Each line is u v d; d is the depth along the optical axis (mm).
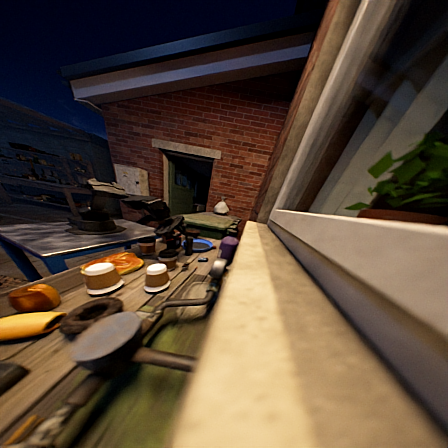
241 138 1617
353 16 290
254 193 1923
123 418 149
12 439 114
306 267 151
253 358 53
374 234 76
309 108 369
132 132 1702
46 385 161
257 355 54
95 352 114
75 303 270
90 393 121
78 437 133
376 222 78
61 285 306
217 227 980
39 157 2670
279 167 447
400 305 55
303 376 50
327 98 287
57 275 334
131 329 137
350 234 92
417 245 56
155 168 1891
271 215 443
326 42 311
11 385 154
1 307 238
